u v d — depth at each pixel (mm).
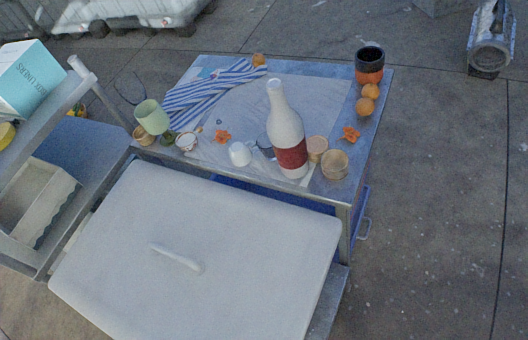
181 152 943
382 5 2584
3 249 969
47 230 943
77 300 776
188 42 3055
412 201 1540
